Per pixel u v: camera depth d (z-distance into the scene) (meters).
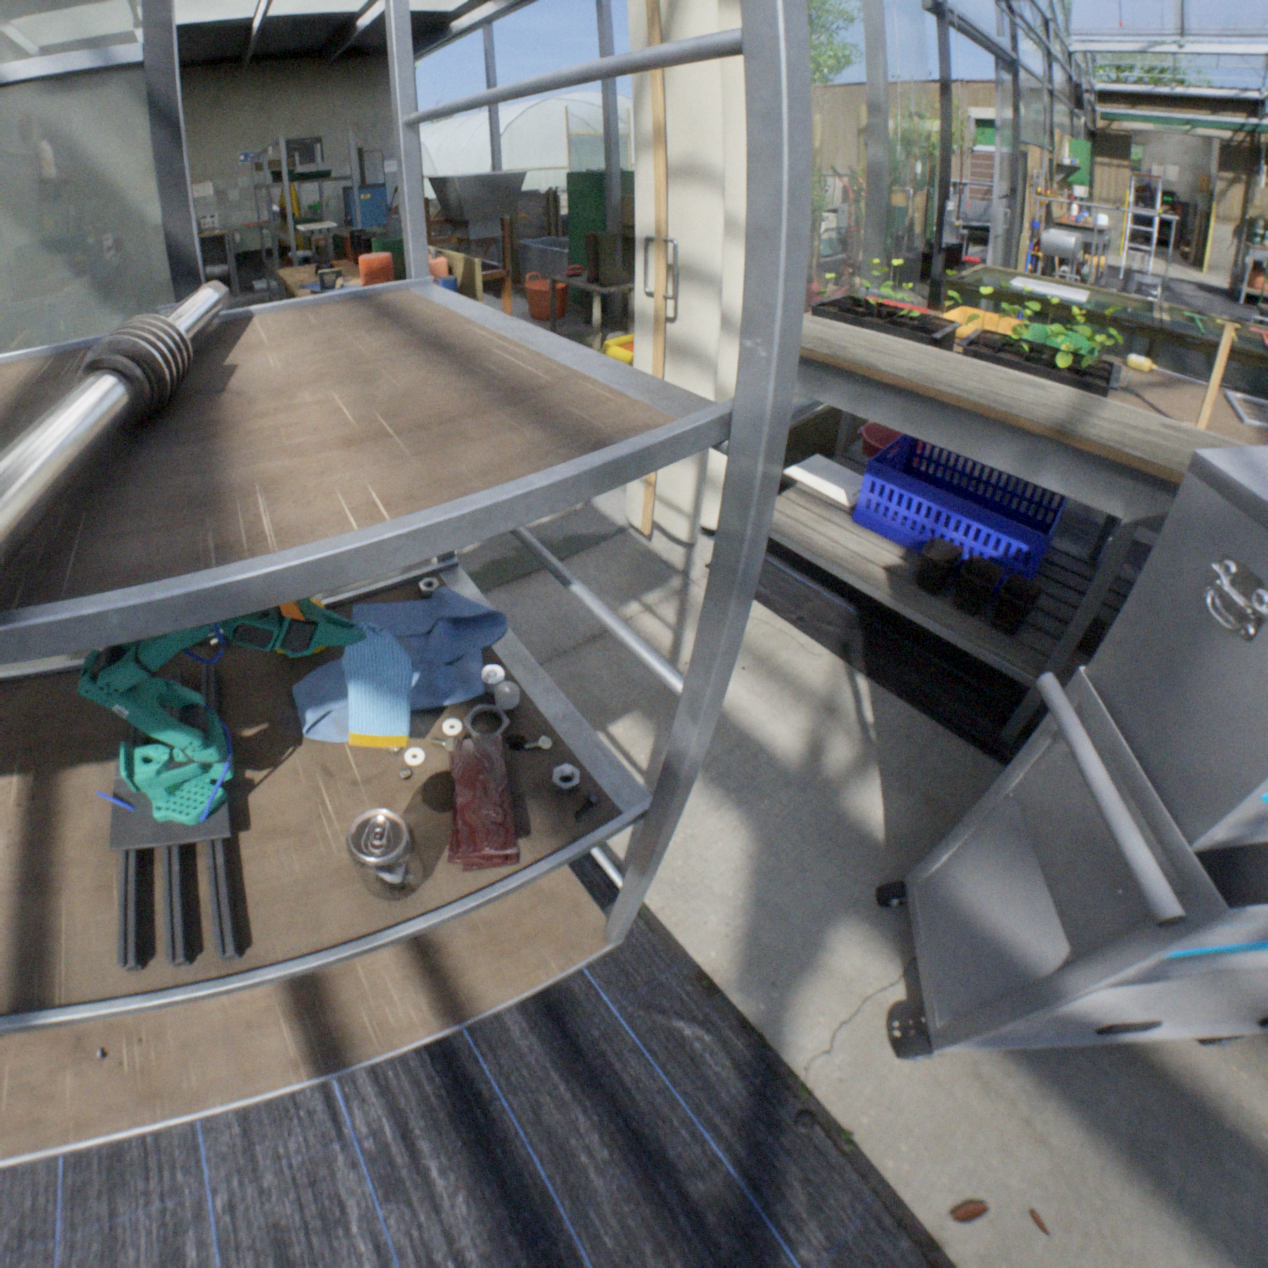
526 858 0.434
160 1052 0.369
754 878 0.749
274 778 0.534
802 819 0.849
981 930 0.354
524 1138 0.344
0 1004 0.204
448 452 0.328
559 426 0.350
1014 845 0.383
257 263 7.303
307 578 0.224
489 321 0.590
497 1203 0.256
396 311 0.660
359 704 0.533
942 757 0.862
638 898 0.510
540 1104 0.396
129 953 0.285
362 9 5.252
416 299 0.712
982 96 8.150
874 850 0.716
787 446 2.051
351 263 3.331
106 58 0.823
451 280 2.188
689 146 1.412
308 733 0.598
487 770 0.519
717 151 1.351
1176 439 0.535
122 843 0.399
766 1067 0.384
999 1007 0.252
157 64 0.858
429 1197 0.265
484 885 0.407
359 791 0.523
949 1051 0.282
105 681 0.395
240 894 0.383
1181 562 0.294
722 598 0.343
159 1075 0.335
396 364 0.483
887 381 1.148
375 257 2.409
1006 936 0.309
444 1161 0.315
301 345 0.554
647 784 1.035
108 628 0.188
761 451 0.302
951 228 2.385
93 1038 0.361
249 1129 0.337
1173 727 0.237
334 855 0.440
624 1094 0.394
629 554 1.886
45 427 0.253
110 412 0.311
